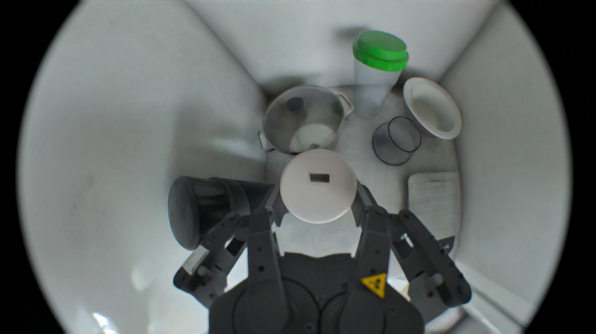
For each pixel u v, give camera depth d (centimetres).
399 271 19.0
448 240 14.2
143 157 7.0
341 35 14.0
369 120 25.8
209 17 8.0
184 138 11.8
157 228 7.8
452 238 13.7
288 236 28.7
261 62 21.3
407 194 21.4
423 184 18.8
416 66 15.2
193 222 6.3
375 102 25.6
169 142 9.8
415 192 19.3
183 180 7.2
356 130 26.6
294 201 8.8
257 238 5.2
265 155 32.9
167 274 7.1
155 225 7.6
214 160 16.9
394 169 23.1
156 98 7.2
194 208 6.5
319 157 8.1
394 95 23.9
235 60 18.6
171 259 8.3
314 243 26.7
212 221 7.6
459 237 13.7
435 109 17.3
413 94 18.5
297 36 15.2
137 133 6.1
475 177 11.0
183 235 6.7
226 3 6.5
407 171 21.9
